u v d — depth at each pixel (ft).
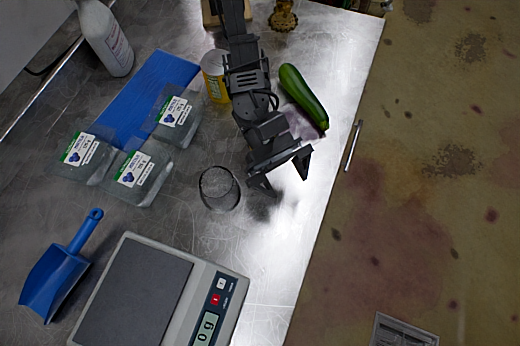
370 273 4.539
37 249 1.991
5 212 2.099
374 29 2.680
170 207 2.080
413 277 4.500
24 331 1.799
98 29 2.138
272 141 1.629
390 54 6.205
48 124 2.325
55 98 2.308
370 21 2.719
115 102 2.437
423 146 5.353
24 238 2.022
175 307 1.577
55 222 2.060
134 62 2.606
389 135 5.459
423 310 4.321
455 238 4.707
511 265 4.527
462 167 5.174
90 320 1.558
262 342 1.742
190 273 1.658
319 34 2.675
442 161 5.228
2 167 2.095
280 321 1.782
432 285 4.449
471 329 4.210
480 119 5.538
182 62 2.578
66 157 2.053
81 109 2.426
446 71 5.993
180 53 2.632
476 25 6.454
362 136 5.467
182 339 1.547
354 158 5.298
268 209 2.054
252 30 2.716
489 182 5.054
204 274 1.660
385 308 4.345
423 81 5.912
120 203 2.101
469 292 4.397
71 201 2.117
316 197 2.079
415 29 6.458
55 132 2.347
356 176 5.163
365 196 5.018
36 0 2.111
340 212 4.922
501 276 4.471
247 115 1.462
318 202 2.064
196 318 1.597
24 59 2.166
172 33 2.730
